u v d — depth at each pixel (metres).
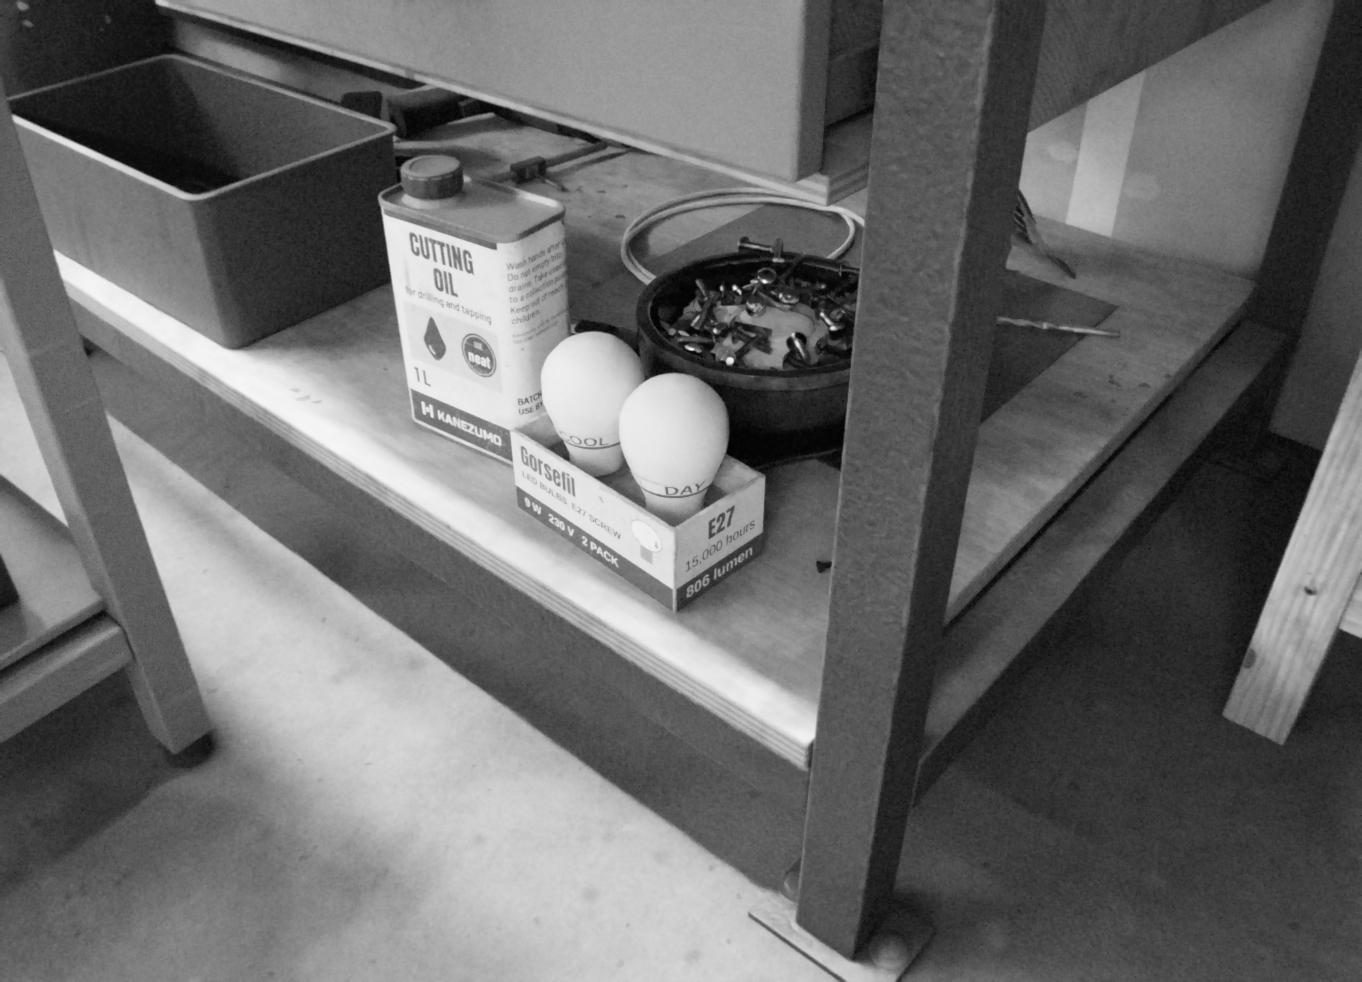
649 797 0.740
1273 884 0.680
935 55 0.364
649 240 1.049
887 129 0.388
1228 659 0.837
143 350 0.939
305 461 0.818
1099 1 0.498
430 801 0.736
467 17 0.482
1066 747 0.771
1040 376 0.858
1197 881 0.684
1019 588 0.693
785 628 0.640
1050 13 0.465
